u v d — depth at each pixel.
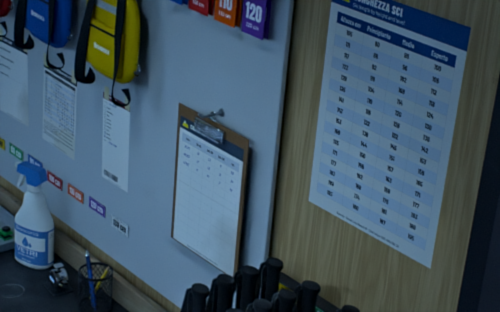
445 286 1.837
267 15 1.978
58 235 2.779
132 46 2.261
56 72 2.630
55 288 2.642
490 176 1.701
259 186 2.123
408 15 1.758
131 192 2.484
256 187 2.131
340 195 1.967
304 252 2.101
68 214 2.729
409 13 1.756
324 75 1.936
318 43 1.953
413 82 1.779
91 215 2.643
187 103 2.249
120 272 2.644
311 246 2.081
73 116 2.612
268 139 2.073
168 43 2.257
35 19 2.514
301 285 1.968
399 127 1.823
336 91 1.921
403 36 1.775
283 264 2.025
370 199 1.910
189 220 2.287
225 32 2.107
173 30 2.235
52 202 2.780
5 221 2.935
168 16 2.238
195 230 2.278
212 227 2.229
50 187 2.772
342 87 1.907
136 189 2.465
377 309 1.977
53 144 2.714
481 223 1.734
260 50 2.038
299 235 2.102
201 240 2.269
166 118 2.318
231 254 2.198
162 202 2.395
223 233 2.205
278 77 2.015
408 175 1.829
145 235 2.475
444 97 1.735
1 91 2.868
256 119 2.089
